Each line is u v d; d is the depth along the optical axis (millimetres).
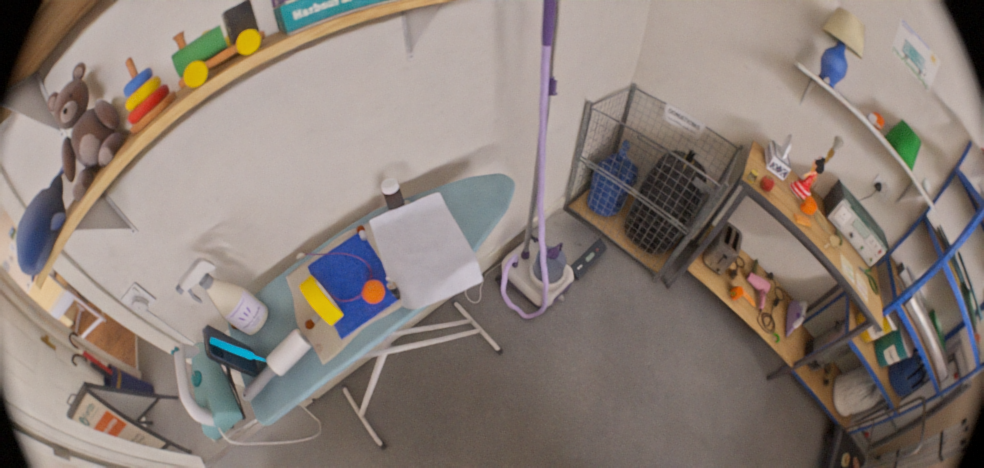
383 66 602
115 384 638
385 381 1327
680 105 1414
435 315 1549
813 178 789
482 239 722
